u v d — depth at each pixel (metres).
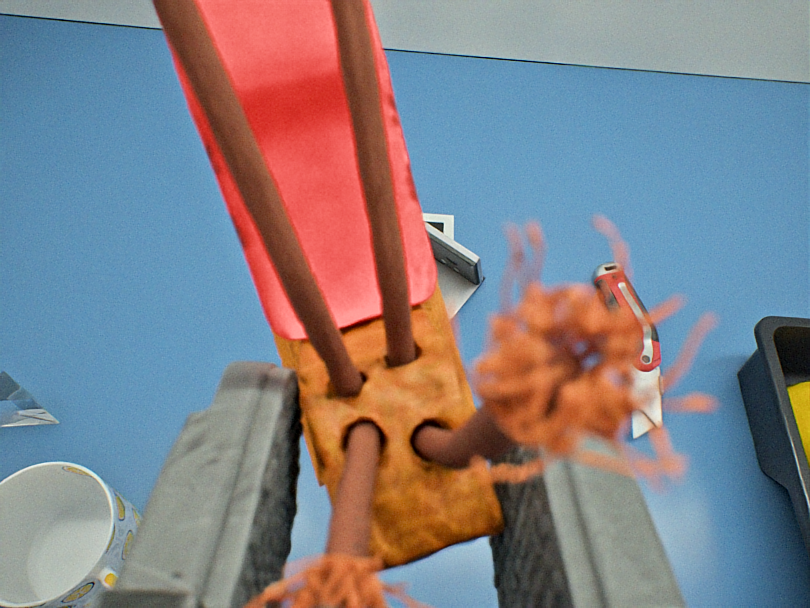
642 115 0.711
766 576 0.479
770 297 0.605
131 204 0.592
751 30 0.702
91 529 0.449
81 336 0.524
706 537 0.489
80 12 0.694
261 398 0.095
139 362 0.517
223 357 0.526
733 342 0.576
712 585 0.472
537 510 0.088
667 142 0.694
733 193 0.666
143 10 0.691
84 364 0.512
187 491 0.079
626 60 0.737
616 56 0.732
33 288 0.541
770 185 0.676
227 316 0.544
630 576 0.075
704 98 0.734
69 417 0.490
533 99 0.709
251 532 0.078
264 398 0.095
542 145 0.676
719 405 0.544
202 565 0.071
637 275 0.604
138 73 0.674
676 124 0.709
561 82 0.726
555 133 0.686
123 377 0.510
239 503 0.079
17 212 0.577
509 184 0.645
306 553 0.458
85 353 0.517
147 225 0.582
